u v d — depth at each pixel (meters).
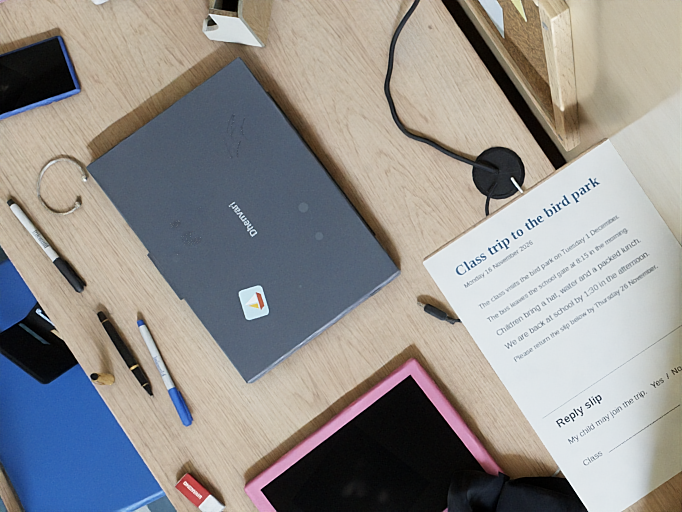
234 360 1.951
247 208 1.962
